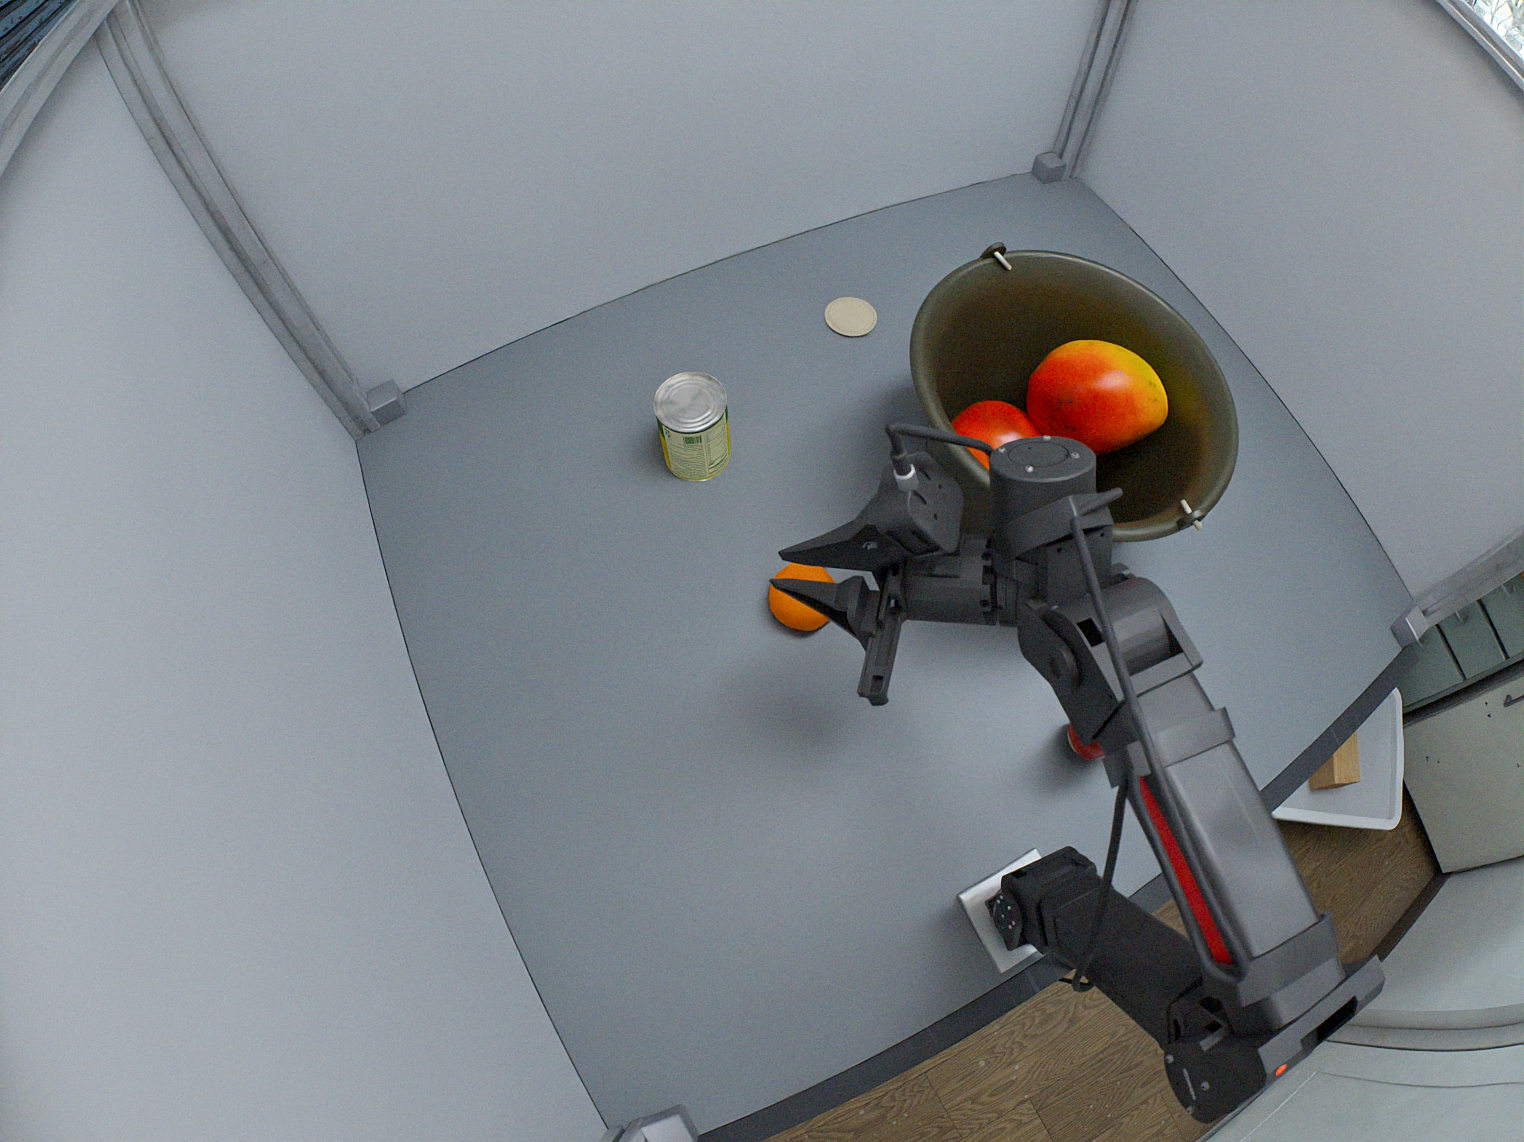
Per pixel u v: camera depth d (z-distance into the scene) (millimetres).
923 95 865
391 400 861
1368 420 769
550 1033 601
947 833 696
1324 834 1438
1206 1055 281
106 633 269
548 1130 468
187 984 218
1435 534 717
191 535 391
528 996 606
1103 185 1046
